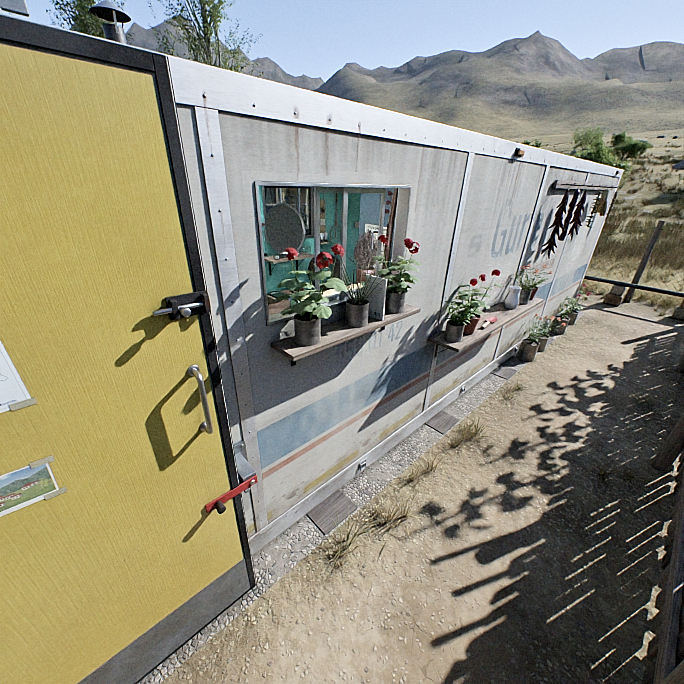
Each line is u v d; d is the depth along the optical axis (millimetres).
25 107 535
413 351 2024
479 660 1275
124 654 1091
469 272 2177
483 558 1626
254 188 983
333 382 1585
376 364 1791
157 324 794
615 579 1555
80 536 849
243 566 1366
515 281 2843
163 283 771
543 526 1789
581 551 1671
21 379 654
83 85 570
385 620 1384
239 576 1371
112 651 1054
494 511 1864
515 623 1387
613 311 5019
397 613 1408
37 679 909
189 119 812
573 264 4098
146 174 676
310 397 1505
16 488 714
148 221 707
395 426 2228
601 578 1557
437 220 1711
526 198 2397
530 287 2682
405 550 1651
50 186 587
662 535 1761
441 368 2411
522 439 2405
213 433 1023
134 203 679
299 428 1527
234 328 1100
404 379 2075
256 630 1341
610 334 4210
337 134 1118
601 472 2143
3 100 517
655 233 4959
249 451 1350
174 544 1073
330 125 1080
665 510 1900
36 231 595
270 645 1299
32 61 523
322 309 1102
